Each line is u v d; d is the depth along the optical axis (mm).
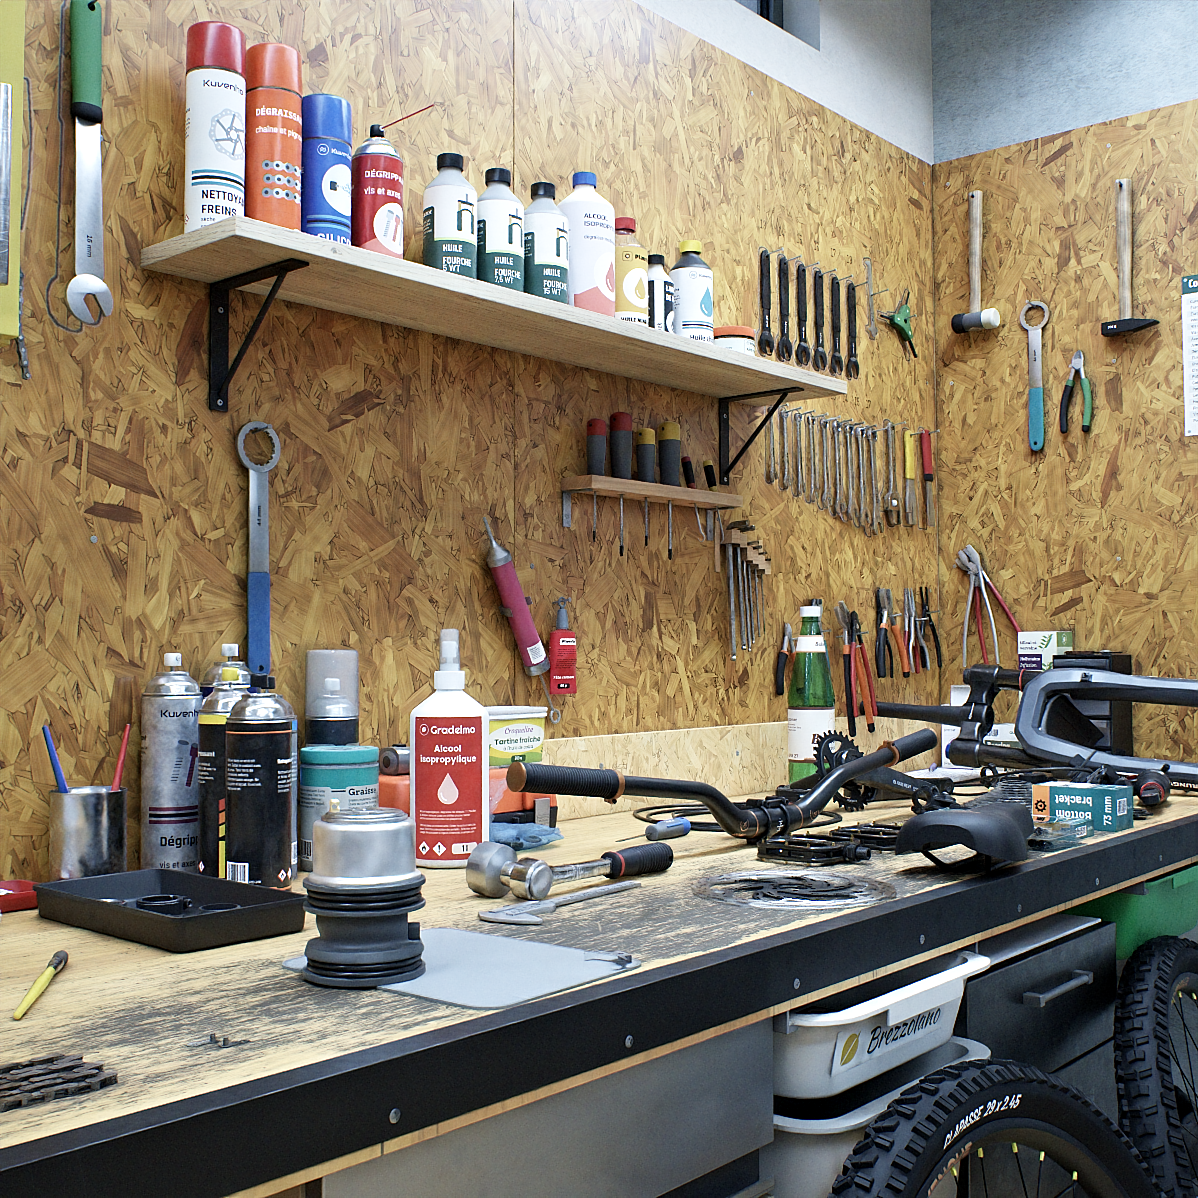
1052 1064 1565
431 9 1838
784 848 1552
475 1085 863
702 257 2281
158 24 1525
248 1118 737
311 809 1504
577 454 2032
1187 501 2543
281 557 1631
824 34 2600
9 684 1377
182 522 1532
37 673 1400
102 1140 674
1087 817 1828
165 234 1525
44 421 1413
